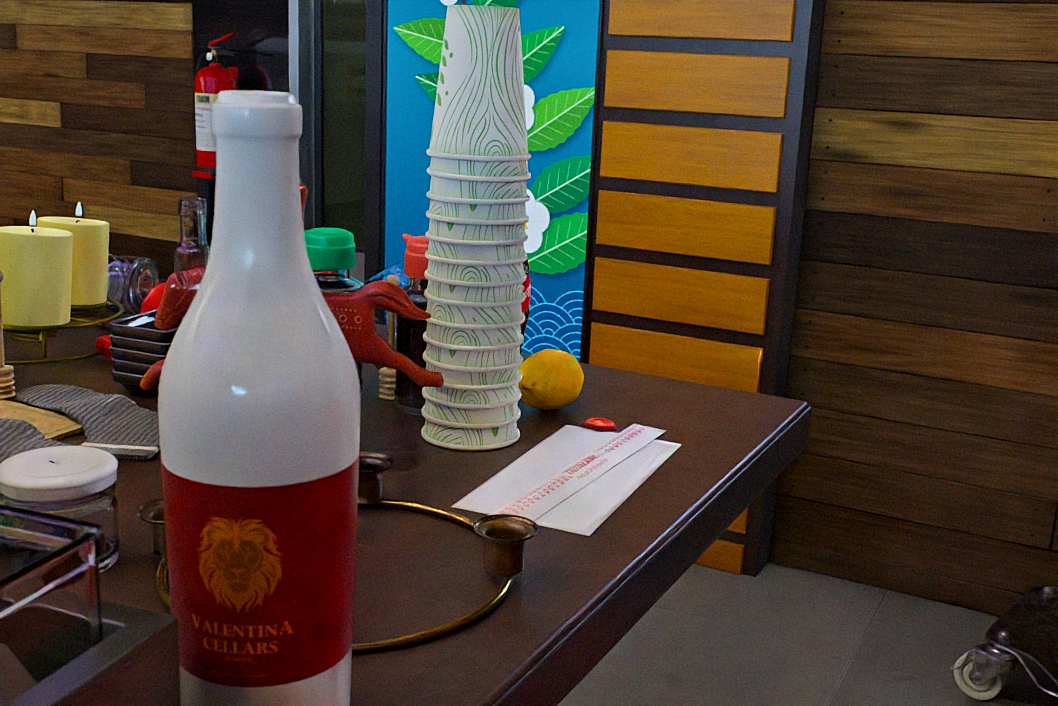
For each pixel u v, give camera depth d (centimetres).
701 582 241.1
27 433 87.7
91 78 464.5
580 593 68.2
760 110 223.4
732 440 96.7
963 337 224.4
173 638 44.4
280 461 45.6
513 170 87.2
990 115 214.0
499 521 70.5
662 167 234.9
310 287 47.1
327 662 49.5
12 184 497.8
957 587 234.2
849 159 227.2
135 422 93.4
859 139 225.5
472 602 66.5
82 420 92.0
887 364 232.1
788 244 227.1
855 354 234.7
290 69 417.4
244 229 45.4
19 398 98.2
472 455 90.5
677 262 238.5
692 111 229.7
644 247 240.0
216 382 44.9
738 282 232.3
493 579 69.5
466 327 88.9
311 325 46.5
